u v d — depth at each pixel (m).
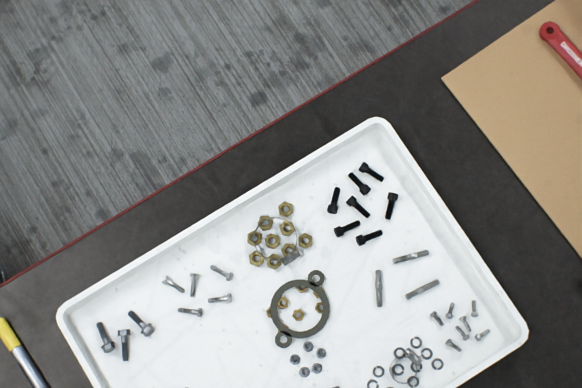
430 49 1.446
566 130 1.411
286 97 2.280
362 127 1.391
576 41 1.440
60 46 2.318
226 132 2.264
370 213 1.390
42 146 2.266
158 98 2.286
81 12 2.336
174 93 2.287
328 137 1.420
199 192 1.406
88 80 2.299
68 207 2.233
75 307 1.360
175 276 1.376
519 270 1.372
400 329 1.354
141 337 1.359
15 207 2.236
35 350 1.362
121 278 1.362
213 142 2.260
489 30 1.450
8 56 2.316
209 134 2.264
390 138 1.394
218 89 2.287
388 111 1.426
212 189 1.406
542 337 1.352
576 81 1.426
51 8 2.340
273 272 1.375
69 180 2.247
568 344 1.349
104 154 2.259
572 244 1.375
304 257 1.378
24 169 2.255
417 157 1.411
